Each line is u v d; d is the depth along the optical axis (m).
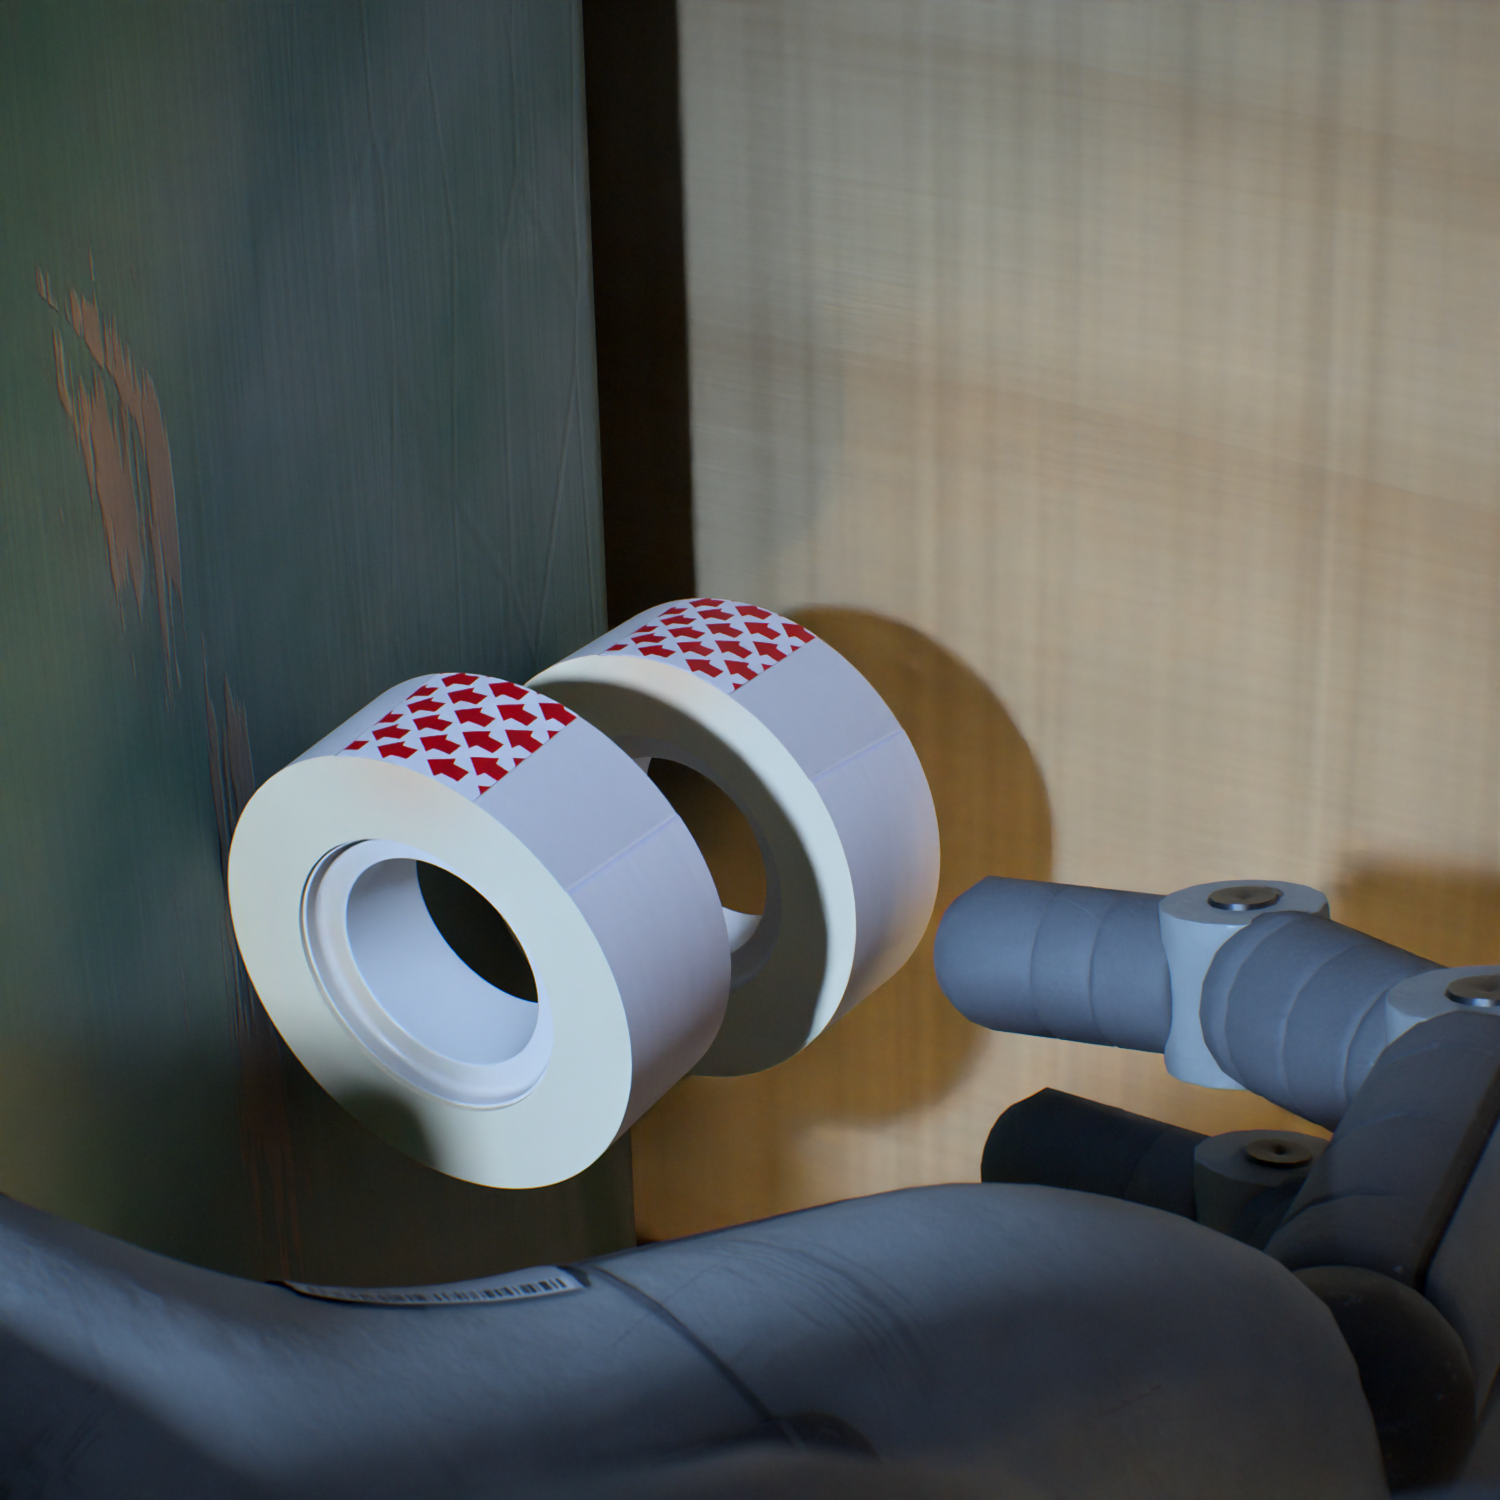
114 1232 0.387
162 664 0.374
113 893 0.375
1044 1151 0.312
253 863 0.387
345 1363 0.179
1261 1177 0.298
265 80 0.368
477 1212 0.449
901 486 0.448
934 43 0.421
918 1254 0.197
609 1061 0.370
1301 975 0.290
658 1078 0.377
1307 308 0.408
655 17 0.442
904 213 0.433
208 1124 0.398
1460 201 0.392
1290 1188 0.296
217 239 0.367
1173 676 0.437
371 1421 0.176
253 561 0.384
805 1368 0.188
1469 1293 0.224
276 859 0.384
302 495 0.388
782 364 0.451
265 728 0.392
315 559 0.393
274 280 0.376
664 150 0.449
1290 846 0.437
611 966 0.364
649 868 0.370
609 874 0.366
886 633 0.458
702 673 0.403
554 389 0.425
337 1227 0.424
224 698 0.384
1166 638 0.435
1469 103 0.387
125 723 0.371
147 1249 0.393
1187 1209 0.303
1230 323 0.414
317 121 0.377
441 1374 0.181
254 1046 0.402
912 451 0.445
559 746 0.372
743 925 0.430
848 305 0.442
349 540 0.397
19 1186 0.372
